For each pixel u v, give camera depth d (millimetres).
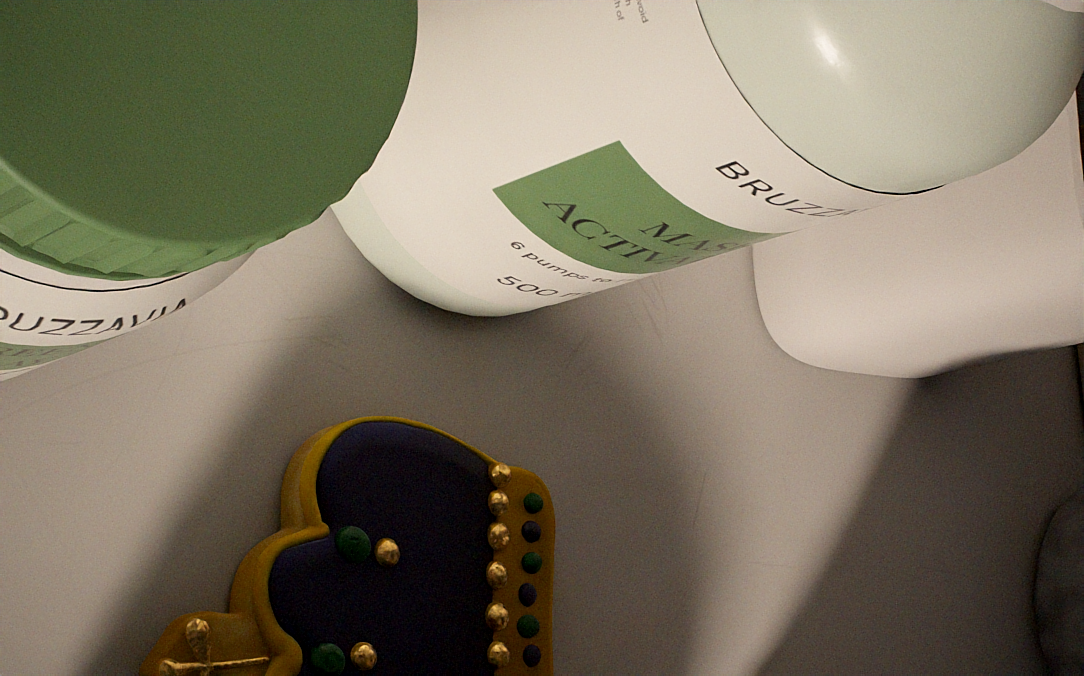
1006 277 425
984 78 326
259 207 298
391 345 426
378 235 414
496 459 435
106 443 388
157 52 293
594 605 442
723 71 333
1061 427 529
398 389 425
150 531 390
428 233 404
